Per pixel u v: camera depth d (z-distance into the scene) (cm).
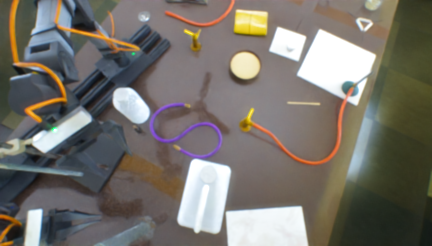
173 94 96.3
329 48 103.9
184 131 91.0
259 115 93.5
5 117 186.5
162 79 98.6
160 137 90.1
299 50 103.4
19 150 44.5
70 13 52.2
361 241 158.9
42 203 81.7
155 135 89.3
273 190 83.9
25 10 223.0
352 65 101.1
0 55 205.9
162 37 105.8
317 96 96.6
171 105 93.5
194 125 90.8
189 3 112.6
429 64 206.8
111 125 42.2
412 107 192.7
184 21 109.0
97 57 102.0
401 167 176.0
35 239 46.5
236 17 109.4
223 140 89.9
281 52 103.0
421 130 186.0
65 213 54.4
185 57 102.4
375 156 178.6
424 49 212.1
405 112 191.1
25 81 35.3
